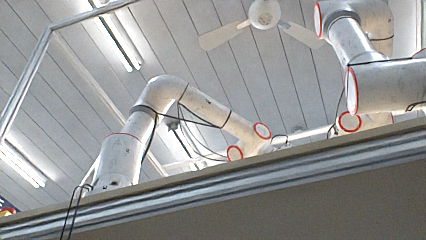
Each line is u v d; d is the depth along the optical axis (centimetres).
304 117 388.8
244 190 88.2
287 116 387.6
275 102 374.4
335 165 81.6
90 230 106.6
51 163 434.5
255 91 364.5
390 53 133.4
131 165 110.7
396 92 91.3
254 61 340.6
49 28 174.4
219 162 436.7
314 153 85.3
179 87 146.3
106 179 104.2
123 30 316.0
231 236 109.8
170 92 146.1
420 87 90.7
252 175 88.0
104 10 169.2
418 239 111.6
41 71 346.4
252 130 152.6
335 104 377.0
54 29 176.2
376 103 92.7
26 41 324.8
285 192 95.3
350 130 144.0
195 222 104.5
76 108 377.5
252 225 105.8
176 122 391.0
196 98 147.7
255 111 382.5
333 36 118.2
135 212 93.2
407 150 78.4
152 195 93.2
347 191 95.2
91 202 97.4
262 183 85.8
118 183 104.1
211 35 278.3
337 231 108.2
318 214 102.2
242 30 274.5
